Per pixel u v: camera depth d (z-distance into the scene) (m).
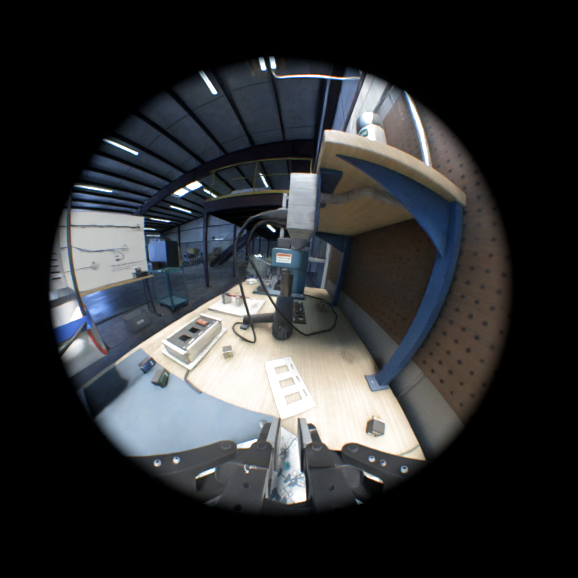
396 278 0.238
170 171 3.069
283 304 0.333
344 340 0.371
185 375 0.179
